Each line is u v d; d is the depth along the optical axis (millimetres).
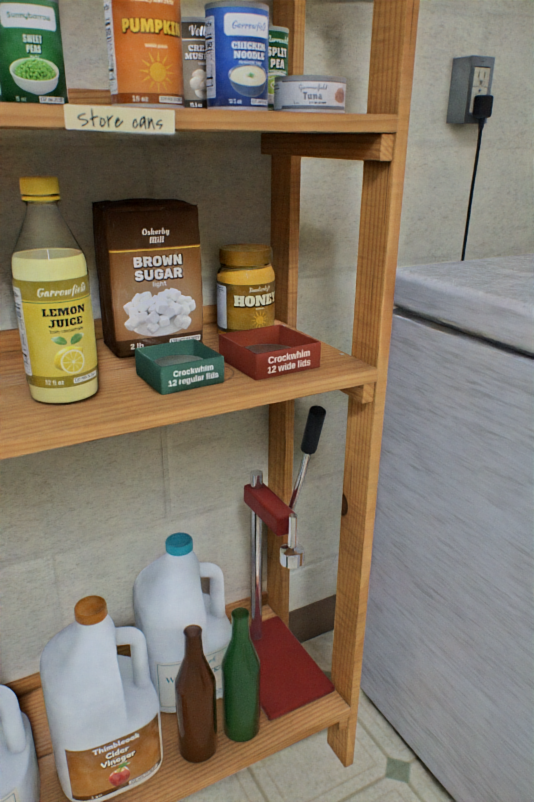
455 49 1054
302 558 974
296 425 1166
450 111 1082
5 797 787
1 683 1049
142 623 986
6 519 954
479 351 798
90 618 841
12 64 666
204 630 988
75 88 793
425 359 889
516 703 852
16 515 960
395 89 701
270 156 960
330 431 1212
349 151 762
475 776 958
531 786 856
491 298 771
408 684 1072
